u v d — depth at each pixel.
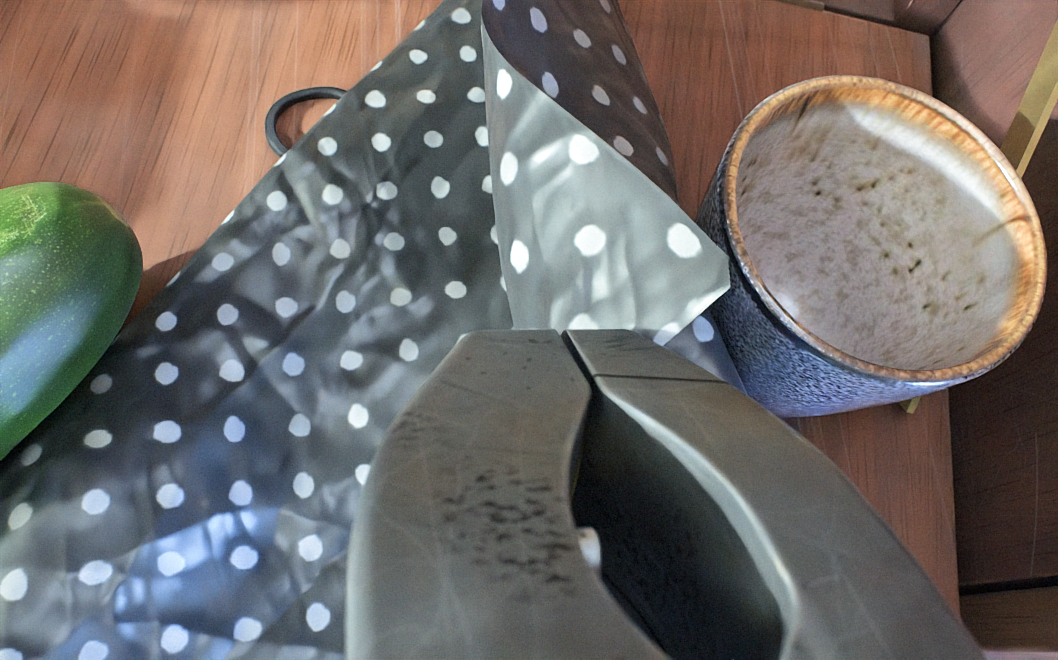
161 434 0.223
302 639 0.216
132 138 0.267
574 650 0.077
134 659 0.198
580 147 0.154
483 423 0.107
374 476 0.095
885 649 0.080
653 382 0.123
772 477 0.101
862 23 0.337
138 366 0.233
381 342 0.253
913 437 0.274
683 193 0.294
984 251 0.217
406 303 0.258
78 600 0.198
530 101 0.160
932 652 0.081
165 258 0.254
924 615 0.084
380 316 0.256
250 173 0.269
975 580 0.257
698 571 0.108
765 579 0.091
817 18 0.334
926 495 0.268
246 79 0.281
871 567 0.089
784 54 0.324
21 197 0.201
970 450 0.271
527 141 0.160
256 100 0.279
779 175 0.240
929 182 0.227
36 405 0.205
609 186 0.152
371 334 0.254
